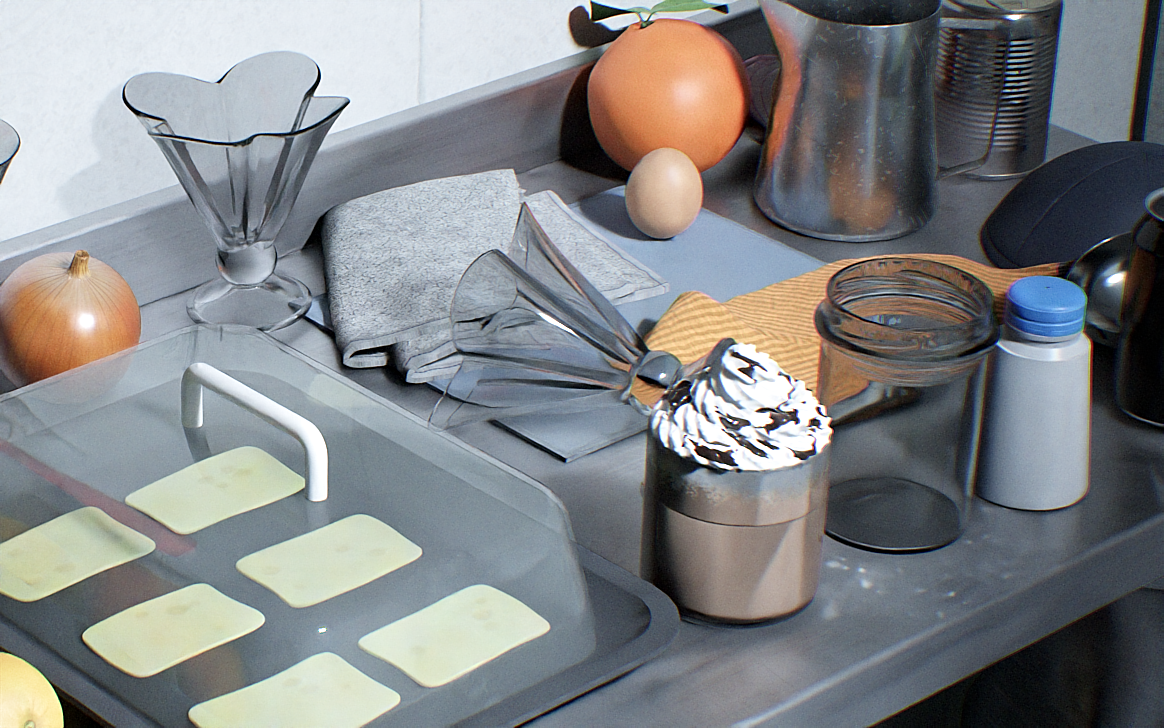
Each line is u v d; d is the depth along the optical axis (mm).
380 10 1920
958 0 1949
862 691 1512
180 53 1834
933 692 1551
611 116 1951
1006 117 1966
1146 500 1638
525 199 1901
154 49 1821
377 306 1795
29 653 1482
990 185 1978
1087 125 2416
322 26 1895
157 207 1819
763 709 1474
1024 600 1572
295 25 1882
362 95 1936
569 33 2029
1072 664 2276
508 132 1976
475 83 1992
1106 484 1653
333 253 1853
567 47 2032
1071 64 2376
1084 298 1601
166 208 1823
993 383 1620
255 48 1869
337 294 1818
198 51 1842
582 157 2019
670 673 1500
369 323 1780
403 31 1938
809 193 1902
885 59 1862
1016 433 1616
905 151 1890
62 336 1690
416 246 1832
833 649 1517
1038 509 1628
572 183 1985
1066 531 1612
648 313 1820
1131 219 1833
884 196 1894
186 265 1848
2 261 1762
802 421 1498
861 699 1514
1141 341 1683
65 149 1807
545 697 1447
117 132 1826
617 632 1515
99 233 1799
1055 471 1621
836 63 1868
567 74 1990
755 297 1825
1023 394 1608
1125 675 2257
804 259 1880
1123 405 1706
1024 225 1868
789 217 1914
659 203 1875
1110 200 1842
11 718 1380
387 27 1928
